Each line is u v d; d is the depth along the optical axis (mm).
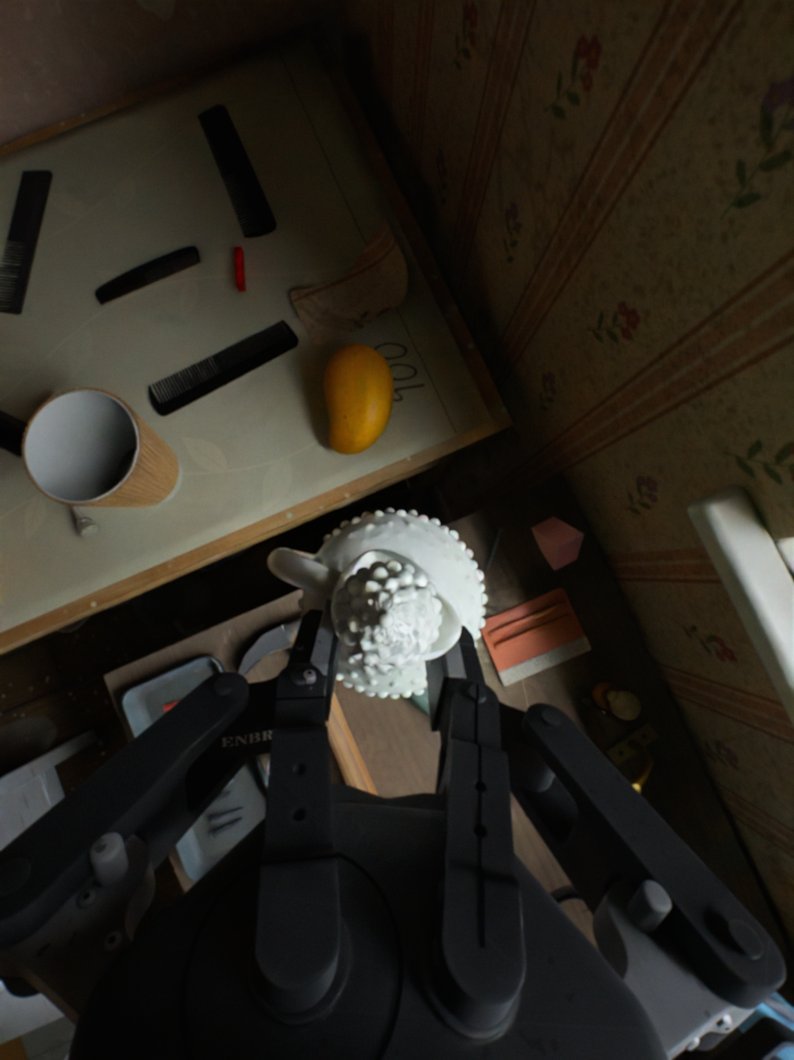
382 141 582
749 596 267
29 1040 1150
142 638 1249
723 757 419
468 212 450
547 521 461
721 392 261
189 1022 57
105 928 70
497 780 88
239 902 70
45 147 512
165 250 500
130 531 471
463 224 470
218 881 72
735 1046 260
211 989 60
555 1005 63
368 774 434
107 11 459
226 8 496
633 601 460
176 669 437
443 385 485
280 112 516
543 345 422
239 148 507
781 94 177
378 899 72
